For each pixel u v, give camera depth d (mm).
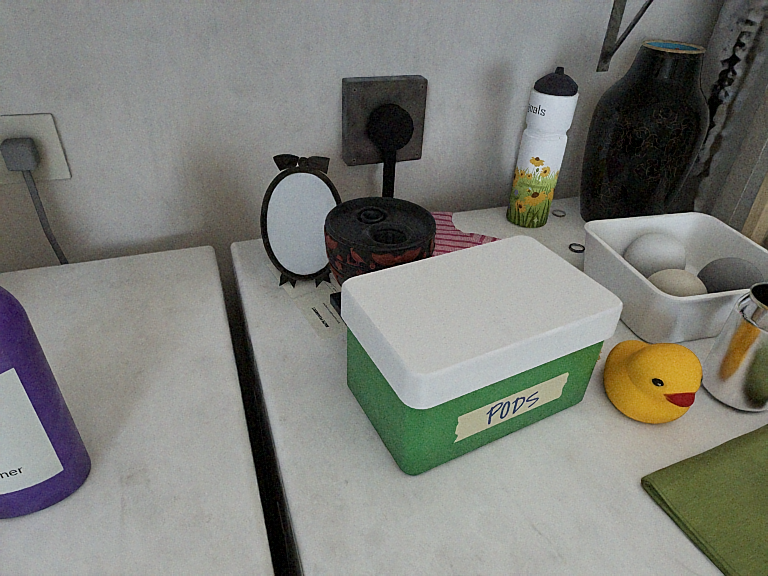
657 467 446
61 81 620
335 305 598
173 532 381
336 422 471
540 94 693
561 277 463
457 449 433
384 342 384
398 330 393
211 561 365
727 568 369
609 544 388
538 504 413
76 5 586
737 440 452
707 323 567
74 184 687
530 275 463
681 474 421
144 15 612
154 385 497
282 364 528
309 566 367
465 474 432
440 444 415
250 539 379
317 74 716
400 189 861
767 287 485
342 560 370
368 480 423
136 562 362
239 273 660
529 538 389
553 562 375
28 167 625
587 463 446
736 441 451
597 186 758
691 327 564
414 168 849
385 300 423
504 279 456
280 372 519
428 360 368
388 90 731
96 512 391
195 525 386
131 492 406
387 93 733
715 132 866
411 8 710
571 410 495
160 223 755
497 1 745
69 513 389
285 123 737
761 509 398
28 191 673
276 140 746
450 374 364
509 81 821
